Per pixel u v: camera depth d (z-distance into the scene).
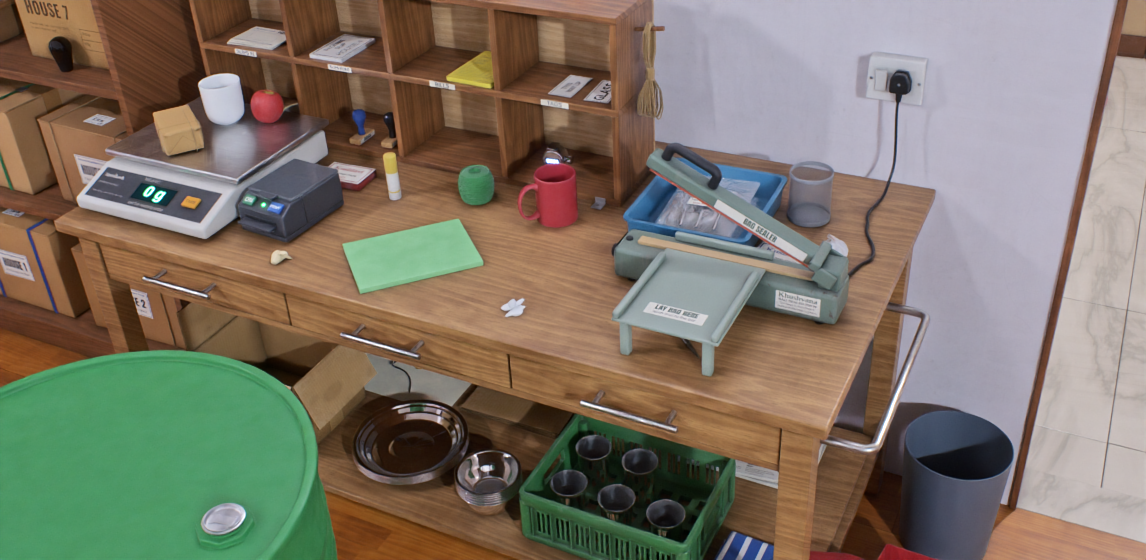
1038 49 2.013
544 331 1.873
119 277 2.329
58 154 2.837
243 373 1.610
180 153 2.298
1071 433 2.724
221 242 2.172
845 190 2.230
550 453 2.303
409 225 2.194
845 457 2.441
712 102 2.366
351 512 2.610
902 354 2.461
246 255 2.126
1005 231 2.211
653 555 2.128
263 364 2.790
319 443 2.561
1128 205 3.622
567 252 2.081
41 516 1.386
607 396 1.852
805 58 2.223
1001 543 2.437
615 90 2.087
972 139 2.150
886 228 2.101
